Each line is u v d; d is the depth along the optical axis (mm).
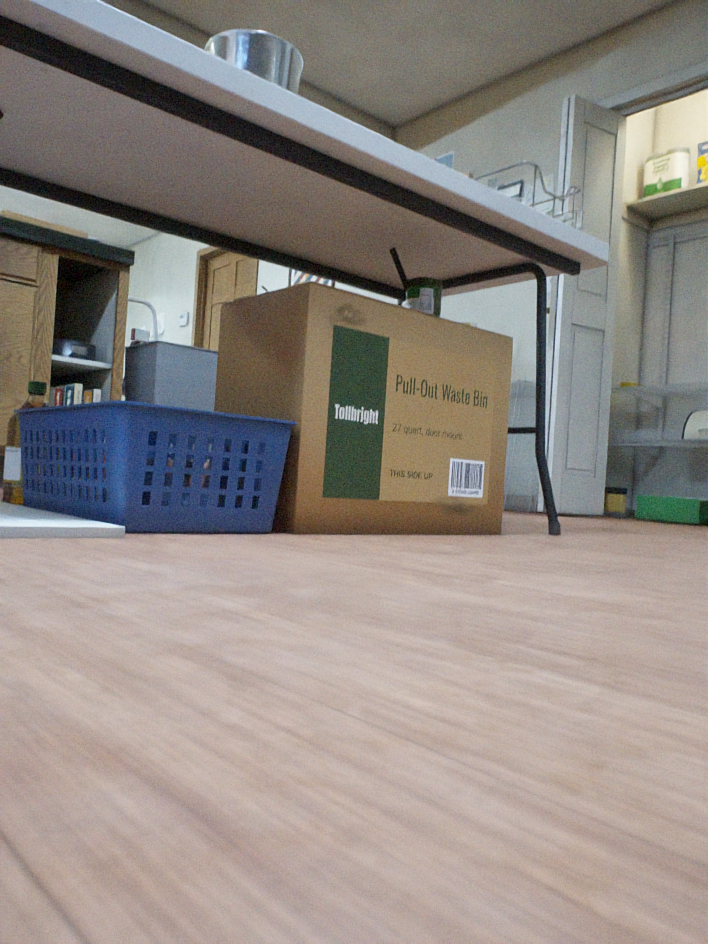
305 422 1366
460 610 630
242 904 179
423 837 219
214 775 254
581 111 3587
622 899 192
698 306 4158
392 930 172
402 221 1707
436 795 249
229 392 1550
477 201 1569
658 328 4326
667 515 3614
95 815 219
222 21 3912
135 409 1137
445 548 1263
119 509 1151
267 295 1463
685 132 4268
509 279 2118
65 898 177
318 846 209
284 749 282
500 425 1733
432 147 4682
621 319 4242
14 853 195
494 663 445
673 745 316
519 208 1662
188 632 476
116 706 320
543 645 507
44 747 269
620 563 1189
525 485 4021
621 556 1335
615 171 3718
